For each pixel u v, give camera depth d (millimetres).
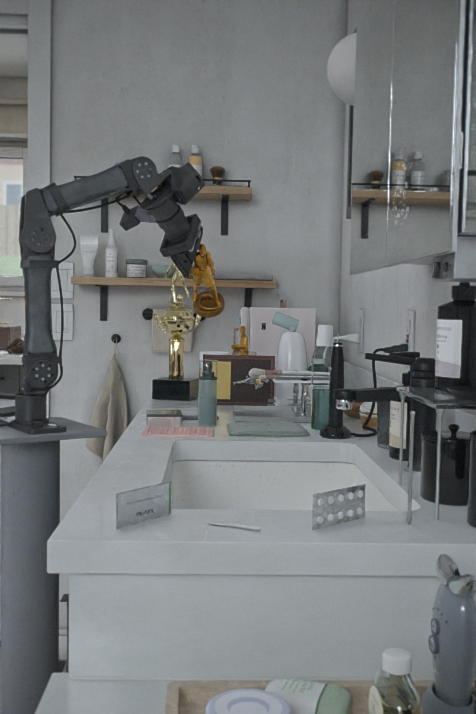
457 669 734
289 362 2075
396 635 869
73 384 2595
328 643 867
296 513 962
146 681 857
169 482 940
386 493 1206
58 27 2523
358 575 848
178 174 1670
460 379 1050
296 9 2546
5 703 1617
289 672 867
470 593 723
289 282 2599
